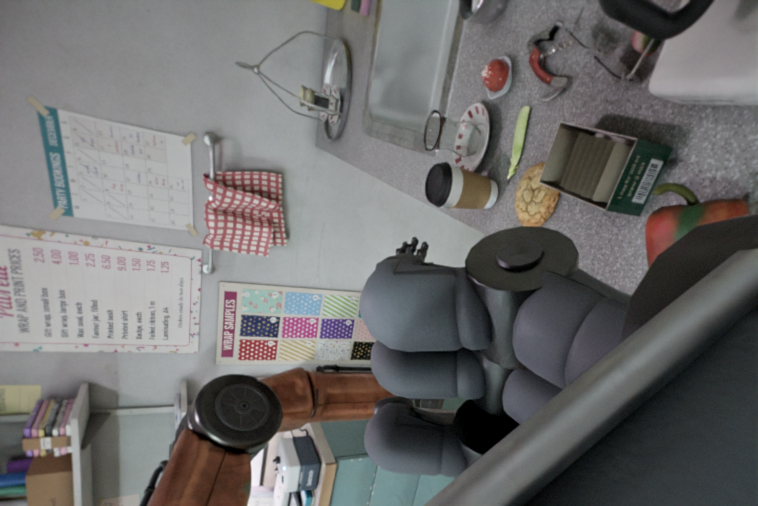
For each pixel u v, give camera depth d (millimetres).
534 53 684
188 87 1556
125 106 1520
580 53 626
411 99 1315
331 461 1663
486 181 757
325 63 1639
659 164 512
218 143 1650
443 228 2134
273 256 1887
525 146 716
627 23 369
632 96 555
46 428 1634
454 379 66
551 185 610
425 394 68
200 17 1499
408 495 1913
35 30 1390
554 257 50
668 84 442
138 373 1889
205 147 1641
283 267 1922
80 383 1826
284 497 1898
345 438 1798
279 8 1562
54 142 1497
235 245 1742
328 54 1606
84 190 1571
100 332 1768
